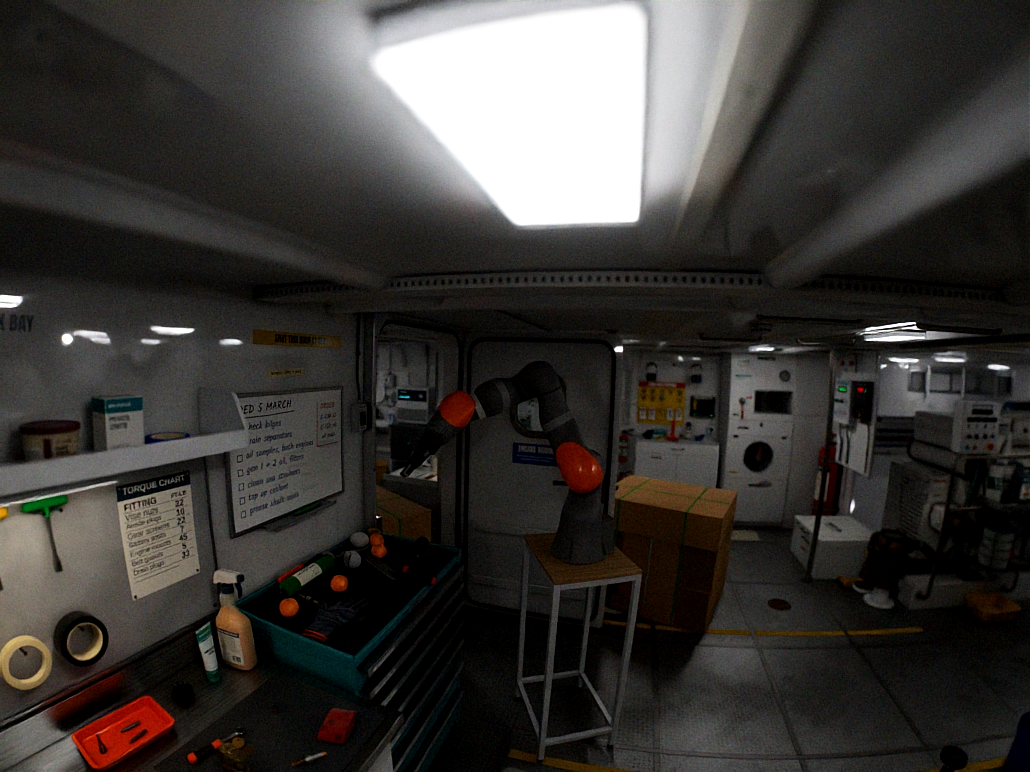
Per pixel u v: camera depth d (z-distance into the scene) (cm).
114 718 60.9
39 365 60.6
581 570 154.1
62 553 61.5
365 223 61.4
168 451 73.8
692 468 449.1
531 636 247.8
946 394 357.3
